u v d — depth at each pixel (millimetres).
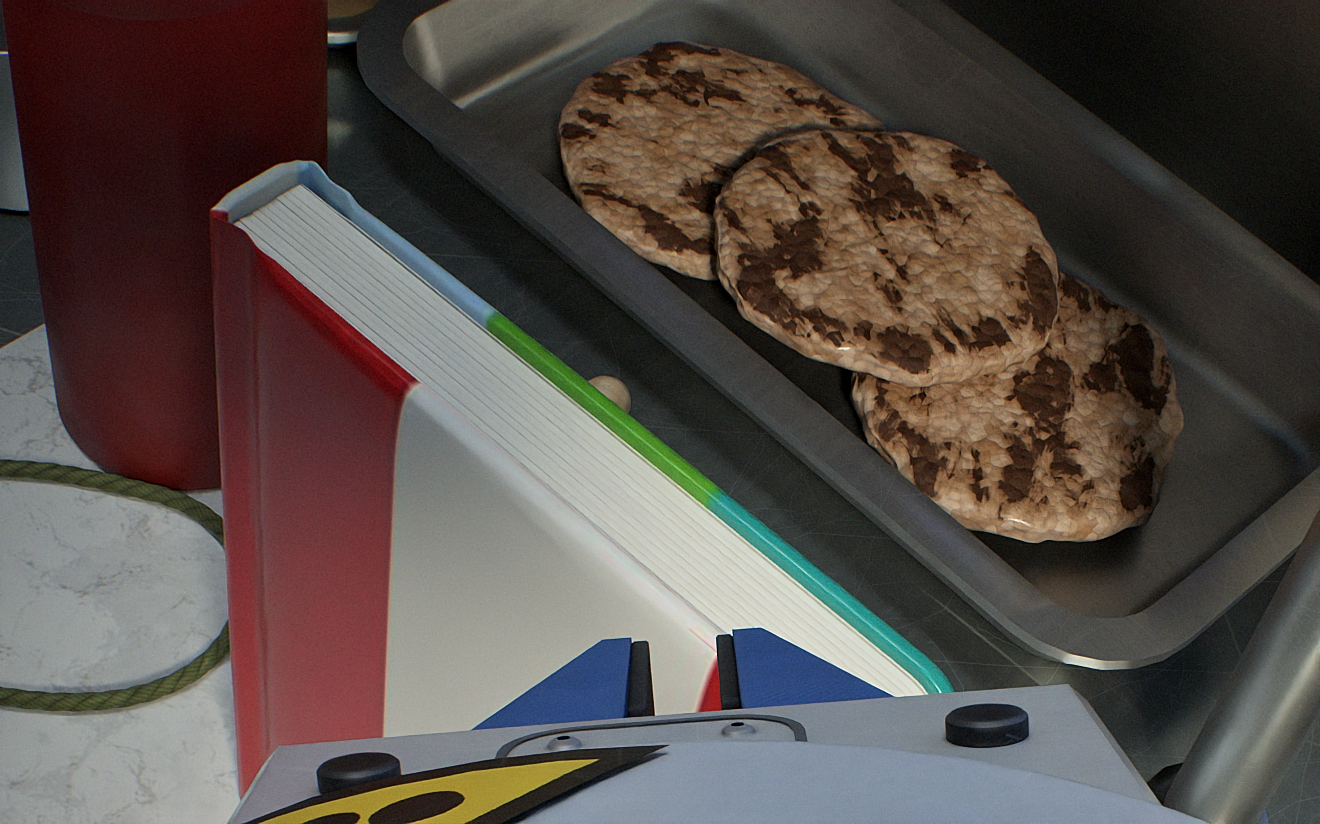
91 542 616
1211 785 594
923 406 671
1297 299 690
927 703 176
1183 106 743
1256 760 578
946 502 657
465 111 727
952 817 71
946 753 162
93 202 539
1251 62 712
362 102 726
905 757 77
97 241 550
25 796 573
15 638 596
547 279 697
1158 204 703
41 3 491
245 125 527
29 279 665
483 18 714
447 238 700
